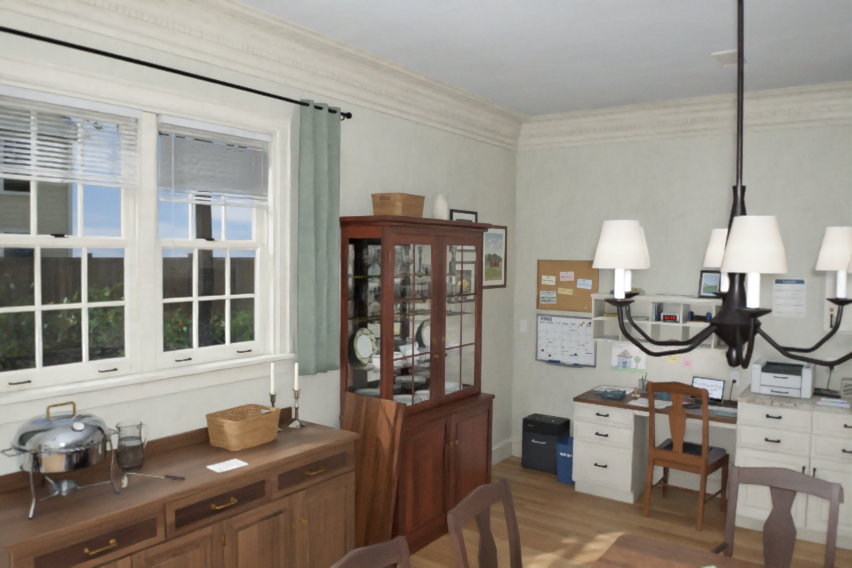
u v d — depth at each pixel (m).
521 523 4.356
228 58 3.201
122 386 2.808
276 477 2.905
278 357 3.513
